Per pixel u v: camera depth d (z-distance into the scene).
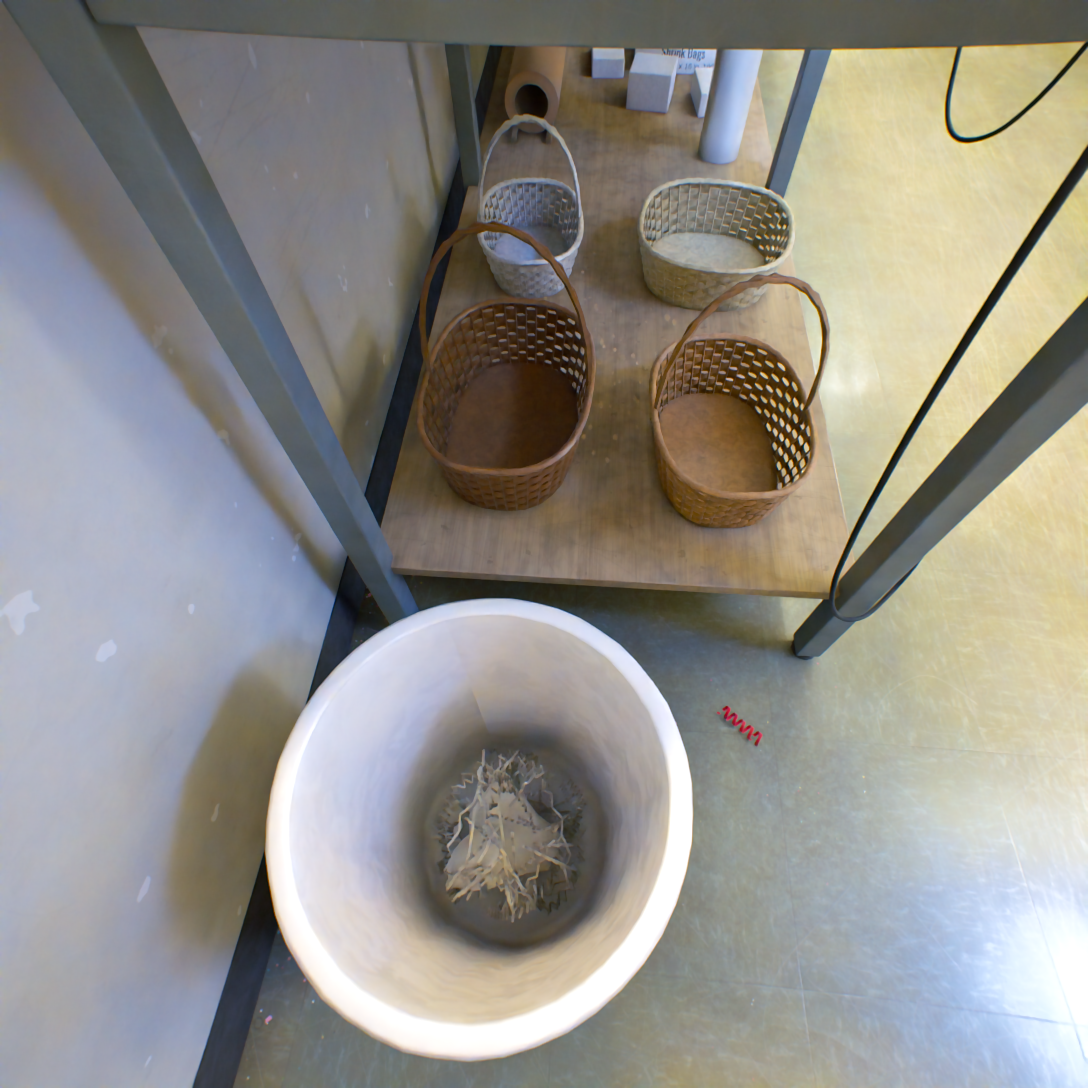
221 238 0.422
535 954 0.633
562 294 1.133
